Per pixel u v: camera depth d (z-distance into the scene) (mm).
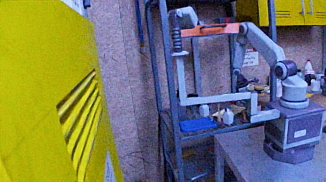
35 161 143
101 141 469
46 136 174
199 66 1510
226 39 1558
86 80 430
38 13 188
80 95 383
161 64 1497
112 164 573
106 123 613
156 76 1476
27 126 142
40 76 182
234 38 1570
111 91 1465
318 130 730
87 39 487
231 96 719
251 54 1629
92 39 575
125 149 1593
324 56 1797
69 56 300
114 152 678
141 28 1359
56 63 235
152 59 1441
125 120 1538
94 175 331
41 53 190
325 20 1396
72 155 264
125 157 1609
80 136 323
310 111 703
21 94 140
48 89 198
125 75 1460
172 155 1695
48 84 200
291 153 742
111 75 1439
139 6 1368
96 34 1351
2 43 119
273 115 735
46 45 206
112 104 1489
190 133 1681
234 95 718
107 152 523
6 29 125
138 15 1331
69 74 288
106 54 1398
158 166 1692
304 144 747
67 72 279
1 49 117
